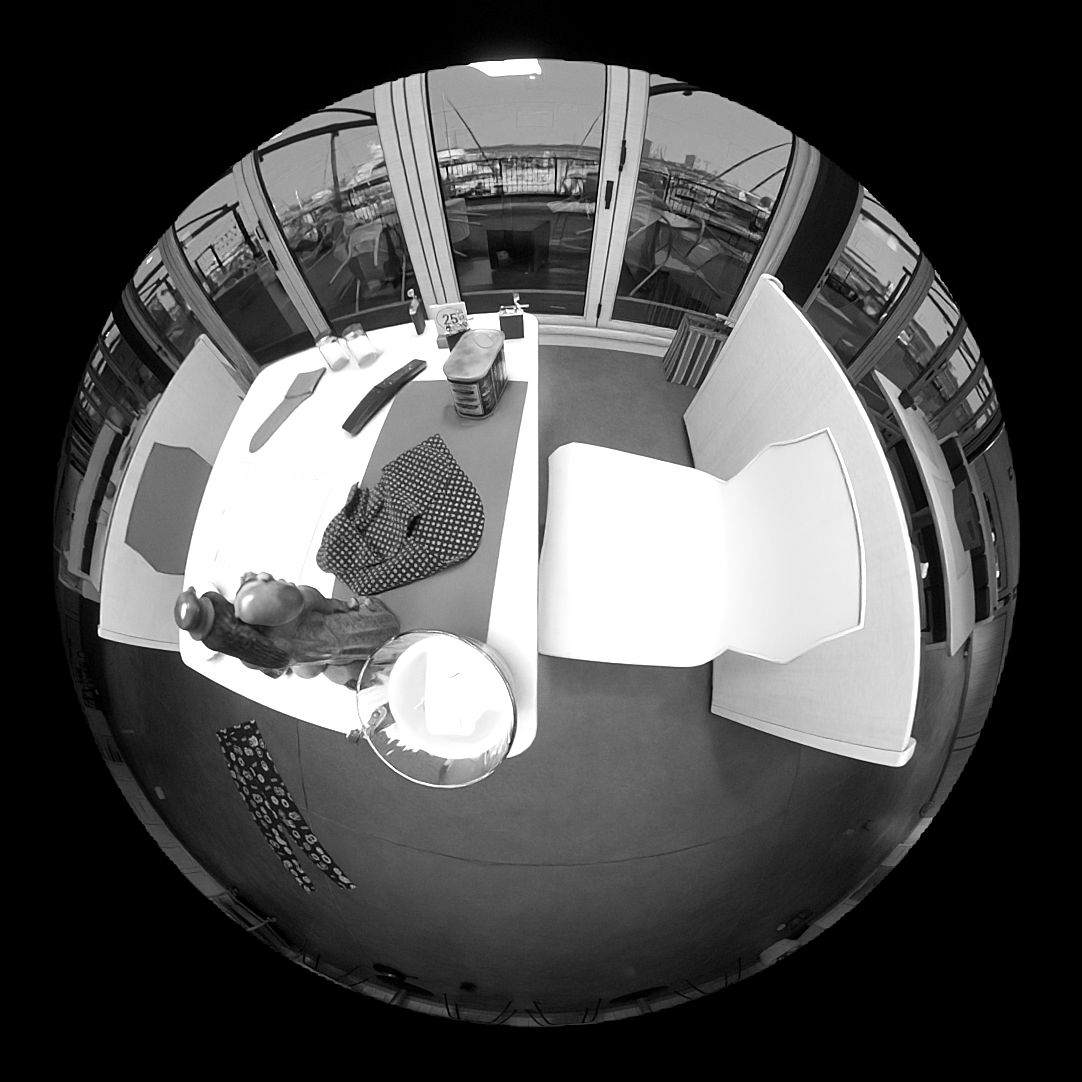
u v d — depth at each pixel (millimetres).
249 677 288
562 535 651
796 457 421
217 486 382
